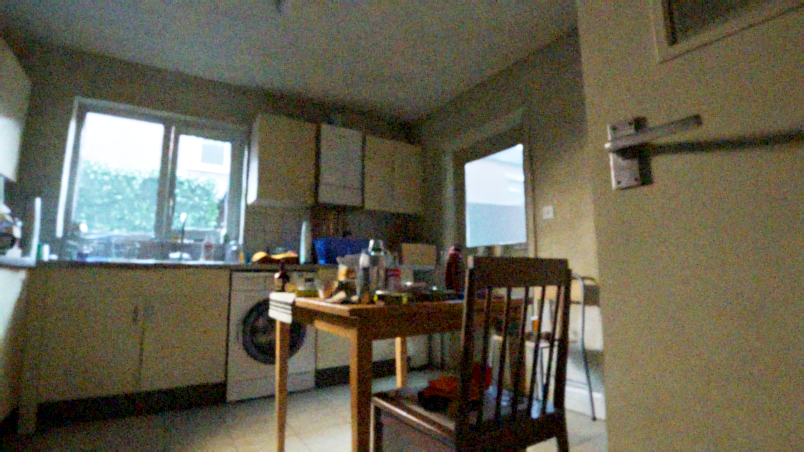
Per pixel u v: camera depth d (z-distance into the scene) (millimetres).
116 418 2108
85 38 2503
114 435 1880
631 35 574
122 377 2103
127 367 2122
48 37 2471
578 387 2276
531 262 966
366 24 2442
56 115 2523
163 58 2782
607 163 595
